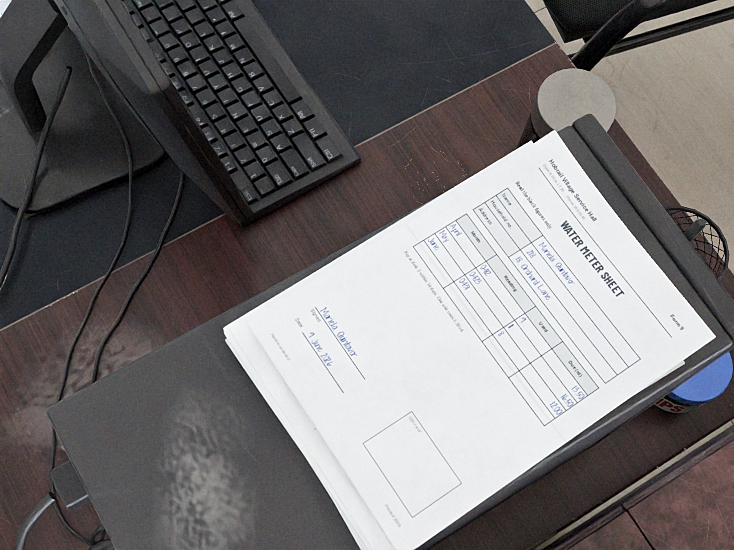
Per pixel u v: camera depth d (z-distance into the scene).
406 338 0.537
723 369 0.868
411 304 0.543
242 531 0.520
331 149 0.969
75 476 0.559
